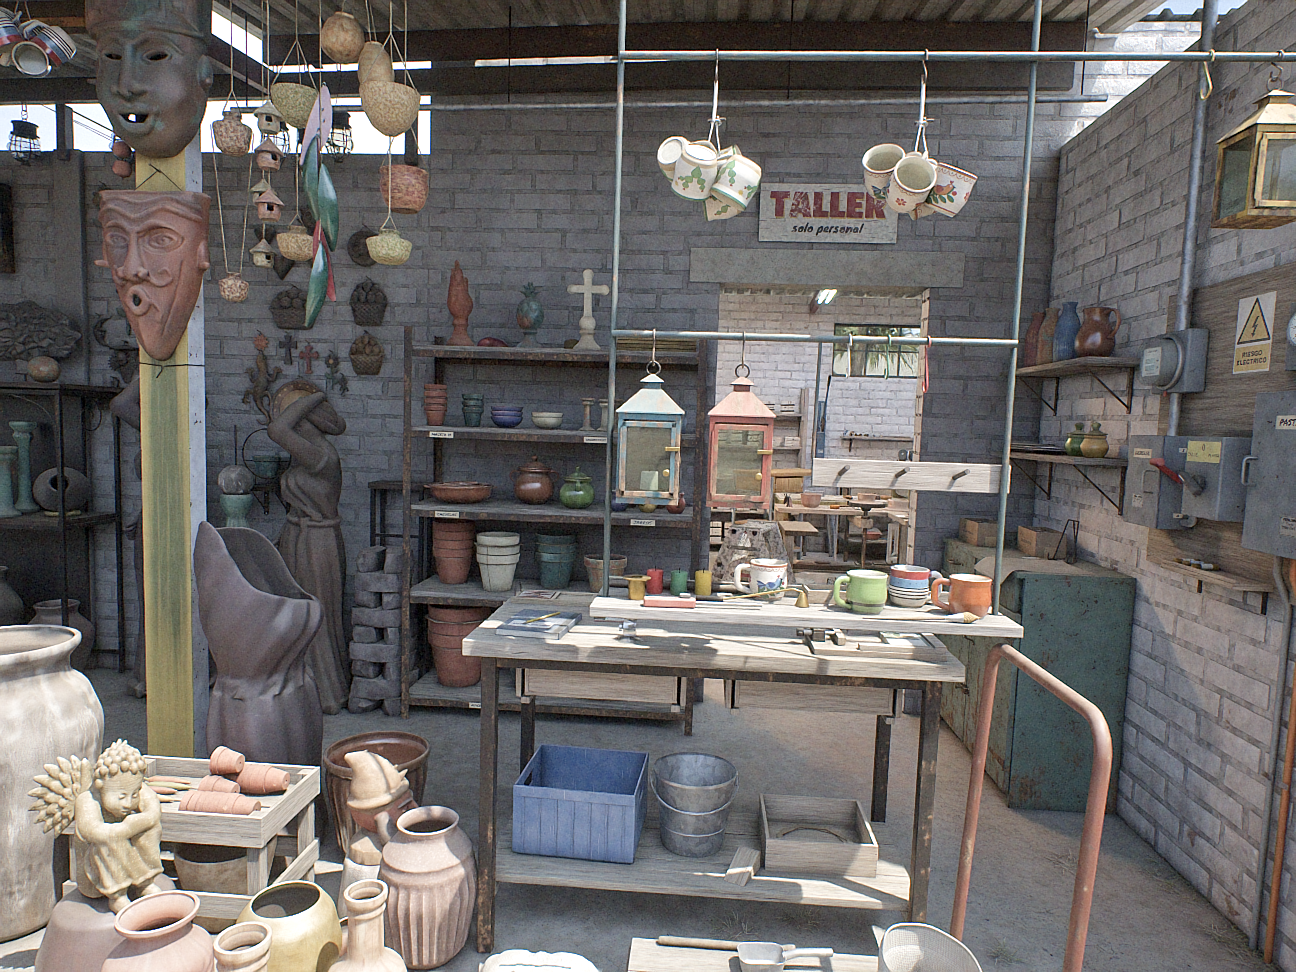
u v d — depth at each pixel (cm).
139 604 401.5
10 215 421.5
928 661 200.0
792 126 391.0
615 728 379.1
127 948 169.1
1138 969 218.7
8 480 399.1
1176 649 274.2
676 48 374.5
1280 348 226.8
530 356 364.1
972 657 350.8
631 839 223.5
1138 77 378.3
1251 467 221.3
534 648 204.2
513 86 389.1
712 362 403.2
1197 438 245.1
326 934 193.2
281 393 418.5
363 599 381.4
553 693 219.9
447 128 403.2
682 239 399.3
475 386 412.9
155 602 270.3
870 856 221.9
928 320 394.3
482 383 412.9
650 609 170.8
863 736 379.3
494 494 417.4
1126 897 253.0
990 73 373.0
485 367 411.7
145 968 166.3
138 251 247.2
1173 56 162.3
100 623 438.9
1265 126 157.6
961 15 357.7
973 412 396.2
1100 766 124.0
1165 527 264.8
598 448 411.2
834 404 929.1
